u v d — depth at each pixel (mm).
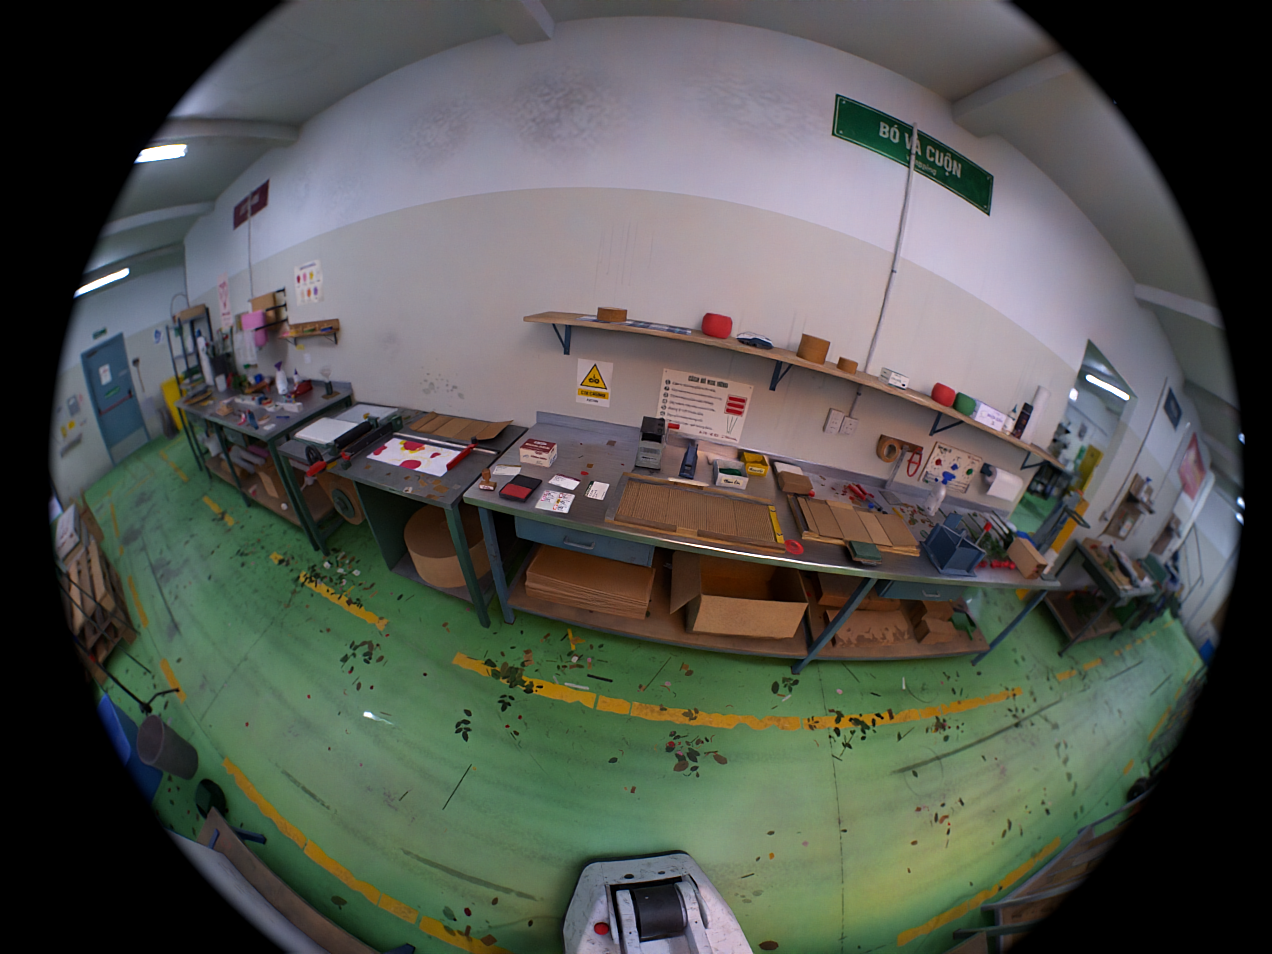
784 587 1611
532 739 1113
